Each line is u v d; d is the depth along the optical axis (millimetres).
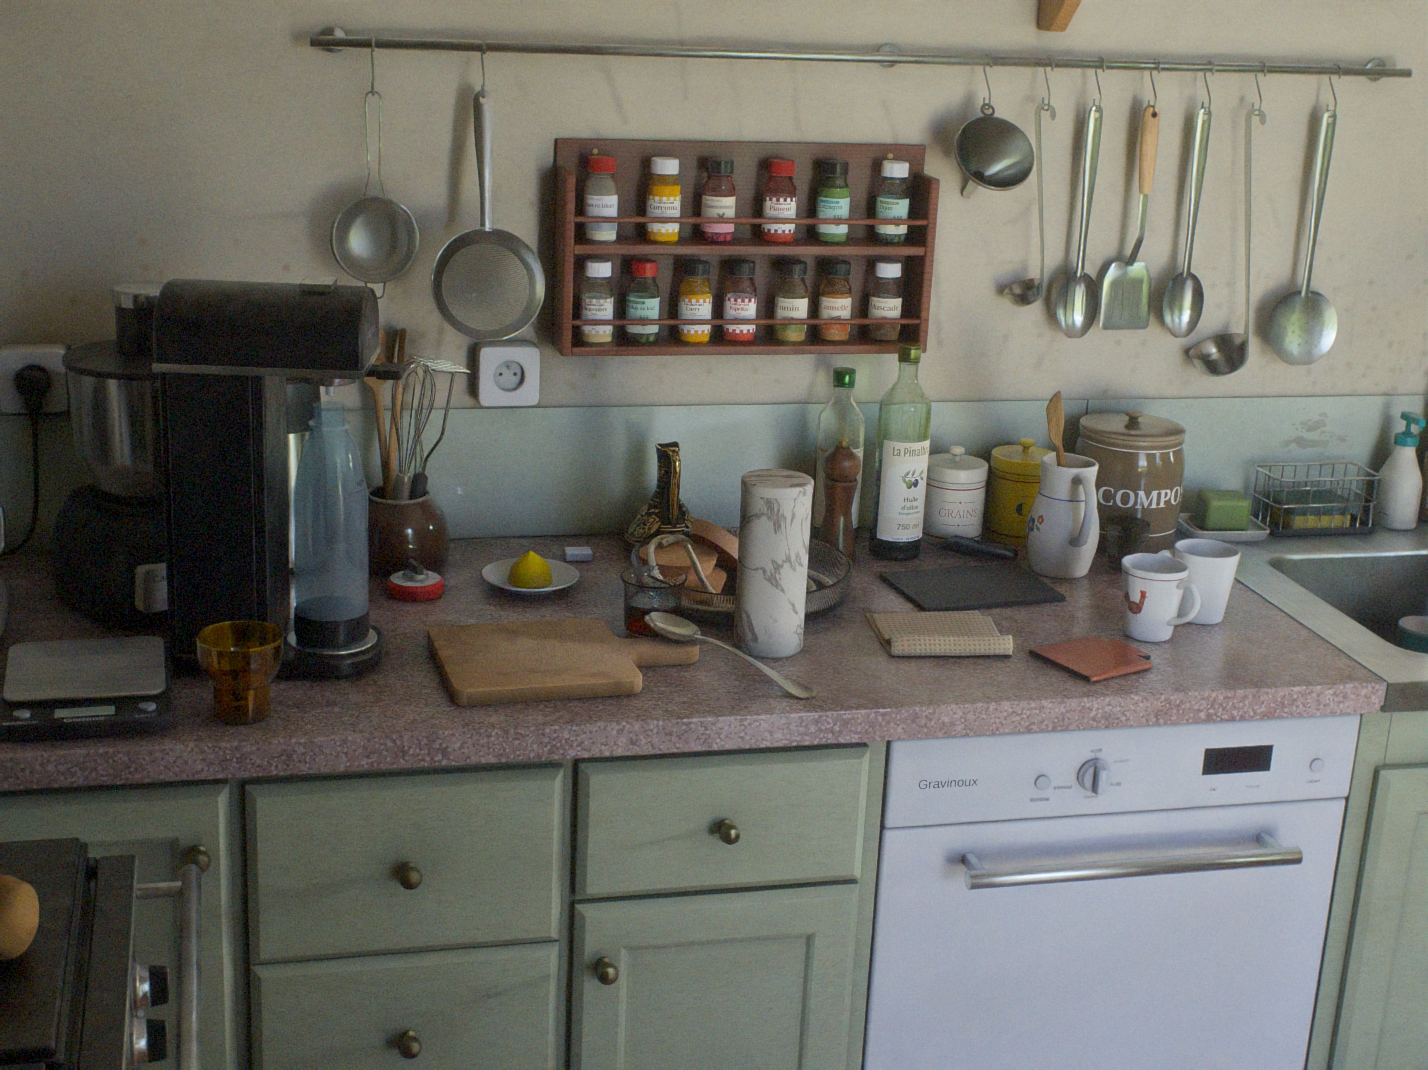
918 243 2686
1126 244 2809
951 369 2804
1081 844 2366
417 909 2164
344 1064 2201
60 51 2404
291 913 2131
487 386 2618
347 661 2200
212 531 2148
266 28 2451
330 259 2555
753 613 2317
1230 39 2752
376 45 2442
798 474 2323
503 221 2592
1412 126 2858
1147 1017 2467
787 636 2326
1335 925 2494
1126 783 2350
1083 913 2397
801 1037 2337
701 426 2736
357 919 2151
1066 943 2404
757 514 2282
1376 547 2858
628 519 2752
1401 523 2935
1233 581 2681
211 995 2138
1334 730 2397
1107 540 2758
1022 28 2678
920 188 2673
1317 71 2746
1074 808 2343
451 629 2317
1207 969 2466
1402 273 2927
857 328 2743
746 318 2650
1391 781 2420
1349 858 2467
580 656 2254
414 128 2530
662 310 2670
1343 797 2452
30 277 2475
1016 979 2403
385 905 2154
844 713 2192
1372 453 3001
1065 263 2796
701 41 2582
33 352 2469
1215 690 2300
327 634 2210
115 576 2298
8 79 2400
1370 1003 2518
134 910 1677
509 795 2149
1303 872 2456
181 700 2134
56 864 1666
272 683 2190
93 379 2269
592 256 2625
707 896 2253
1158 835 2388
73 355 2320
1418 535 2924
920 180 2672
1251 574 2713
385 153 2531
